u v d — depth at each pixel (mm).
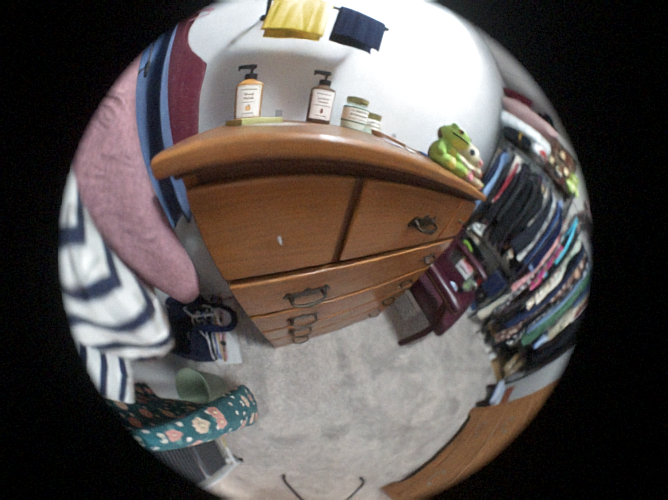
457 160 284
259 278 264
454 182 210
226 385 556
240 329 834
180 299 157
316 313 474
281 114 369
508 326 607
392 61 256
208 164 89
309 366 769
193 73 102
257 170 142
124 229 58
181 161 73
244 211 152
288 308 378
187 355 446
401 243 336
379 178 205
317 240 229
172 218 286
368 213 224
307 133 106
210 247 164
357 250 287
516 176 461
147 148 128
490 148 720
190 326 693
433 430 381
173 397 233
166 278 122
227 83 217
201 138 83
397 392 671
